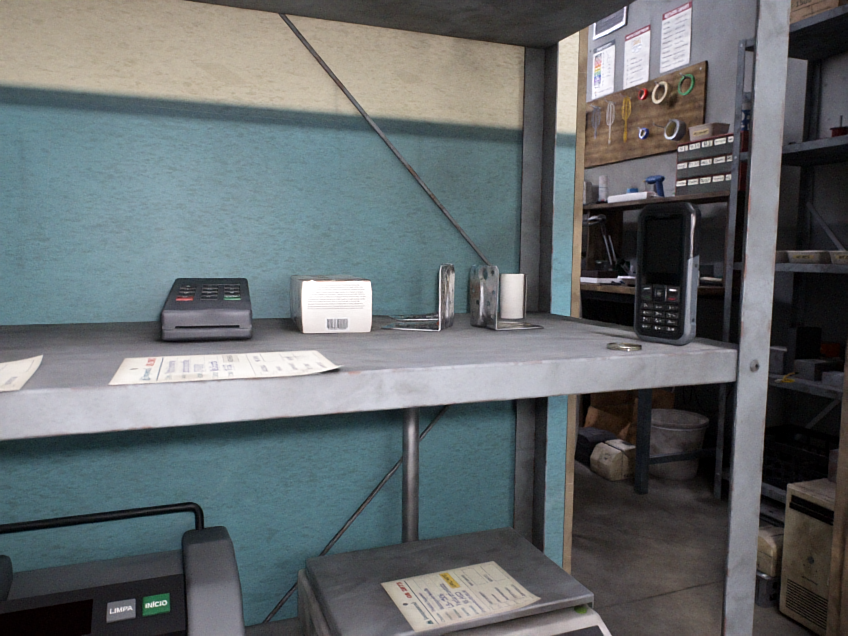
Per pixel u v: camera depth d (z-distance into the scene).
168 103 0.774
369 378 0.468
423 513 0.943
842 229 2.569
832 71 2.591
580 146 0.980
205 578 0.648
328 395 0.458
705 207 3.219
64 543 0.778
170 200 0.784
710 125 2.930
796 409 2.767
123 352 0.538
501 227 0.944
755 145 0.569
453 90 0.899
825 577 1.673
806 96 2.659
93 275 0.762
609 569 2.059
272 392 0.444
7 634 0.572
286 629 0.844
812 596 1.709
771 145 0.575
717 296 3.018
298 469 0.871
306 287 0.663
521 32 0.855
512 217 0.949
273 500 0.863
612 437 3.084
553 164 0.918
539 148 0.941
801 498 1.731
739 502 0.602
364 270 0.878
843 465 1.524
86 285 0.761
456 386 0.493
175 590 0.632
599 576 2.014
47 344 0.579
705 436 3.108
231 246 0.814
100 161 0.754
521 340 0.636
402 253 0.895
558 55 0.902
